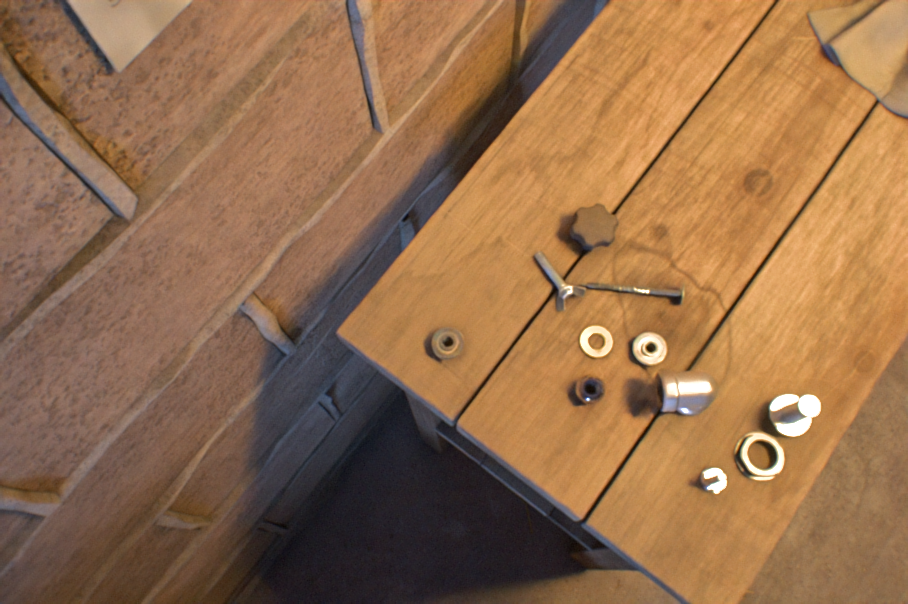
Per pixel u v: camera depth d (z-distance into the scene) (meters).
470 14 0.771
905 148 0.782
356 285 0.966
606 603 1.457
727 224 0.760
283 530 1.416
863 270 0.747
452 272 0.747
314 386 1.072
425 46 0.730
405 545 1.485
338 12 0.578
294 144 0.637
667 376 0.672
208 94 0.511
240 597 1.458
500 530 1.493
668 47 0.815
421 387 0.716
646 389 0.715
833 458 1.531
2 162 0.405
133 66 0.442
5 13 0.358
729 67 0.808
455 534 1.491
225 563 1.225
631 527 0.682
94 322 0.556
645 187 0.771
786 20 0.823
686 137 0.786
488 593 1.462
